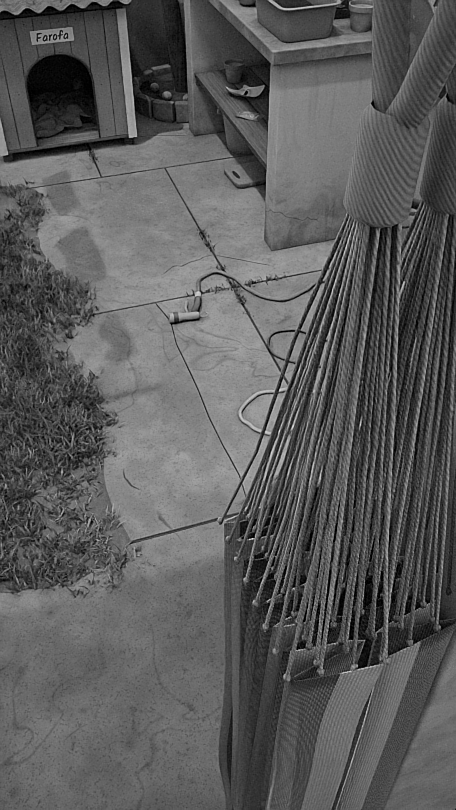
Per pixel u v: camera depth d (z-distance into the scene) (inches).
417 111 12.84
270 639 23.49
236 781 39.29
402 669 23.71
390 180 13.86
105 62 142.93
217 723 69.74
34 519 86.03
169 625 76.96
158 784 65.88
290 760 25.55
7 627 76.74
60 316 114.18
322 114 112.87
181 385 103.17
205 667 73.70
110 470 92.04
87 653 74.72
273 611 23.90
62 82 170.90
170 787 65.70
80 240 129.76
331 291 17.08
